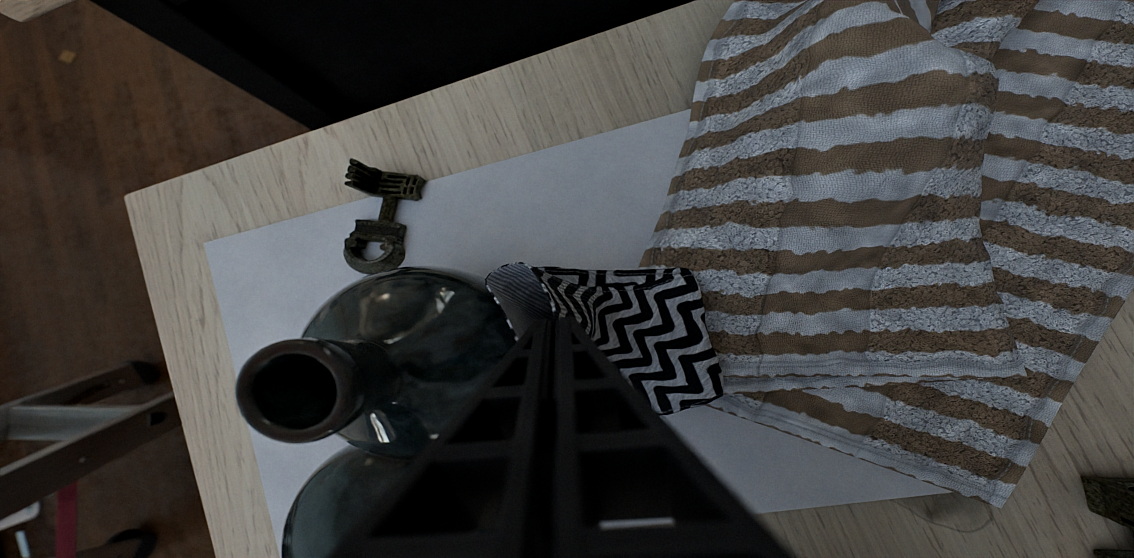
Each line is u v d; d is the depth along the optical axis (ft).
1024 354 0.488
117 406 2.699
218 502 0.697
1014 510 0.490
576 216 0.614
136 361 3.604
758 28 0.530
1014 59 0.512
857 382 0.505
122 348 3.880
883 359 0.490
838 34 0.396
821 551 0.525
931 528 0.504
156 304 0.752
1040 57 0.507
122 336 3.891
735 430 0.551
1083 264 0.484
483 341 0.410
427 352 0.390
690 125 0.576
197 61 1.109
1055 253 0.490
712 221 0.492
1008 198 0.503
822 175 0.413
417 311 0.410
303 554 0.416
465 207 0.648
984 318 0.466
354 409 0.294
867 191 0.404
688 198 0.534
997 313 0.466
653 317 0.508
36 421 2.779
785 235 0.440
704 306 0.506
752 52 0.518
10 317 4.178
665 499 0.193
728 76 0.537
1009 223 0.501
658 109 0.605
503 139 0.648
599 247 0.604
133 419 2.525
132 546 3.471
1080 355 0.478
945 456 0.493
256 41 1.218
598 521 0.192
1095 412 0.482
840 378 0.509
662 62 0.609
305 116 1.446
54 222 4.160
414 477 0.168
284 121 3.723
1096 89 0.494
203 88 3.926
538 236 0.623
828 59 0.404
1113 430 0.478
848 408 0.516
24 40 4.436
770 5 0.538
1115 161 0.485
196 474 0.709
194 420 0.718
